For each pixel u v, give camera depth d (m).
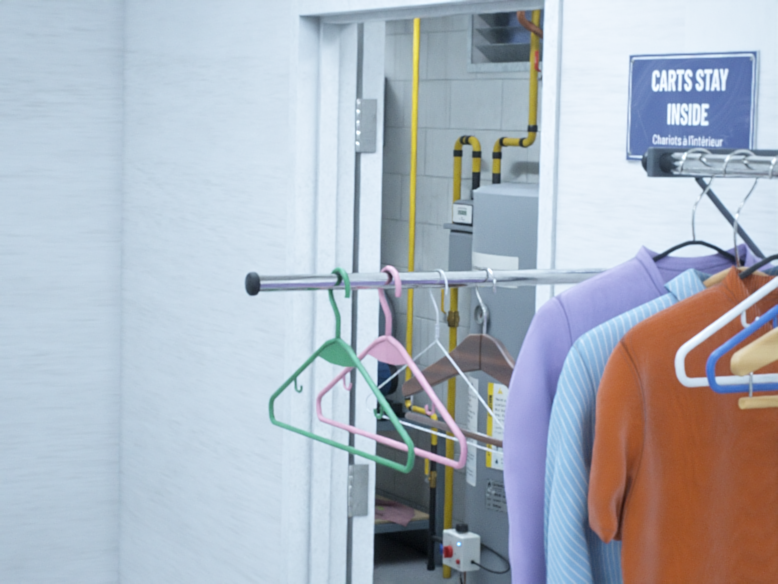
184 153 4.401
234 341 4.169
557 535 2.037
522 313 6.079
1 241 4.642
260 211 4.030
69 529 4.795
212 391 4.286
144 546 4.693
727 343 1.856
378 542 8.190
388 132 8.189
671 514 2.013
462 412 7.684
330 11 3.696
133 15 4.675
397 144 8.119
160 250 4.551
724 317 1.914
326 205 3.879
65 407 4.760
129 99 4.713
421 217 7.948
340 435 3.960
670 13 2.742
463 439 2.341
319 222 3.875
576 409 2.026
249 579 4.127
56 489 4.768
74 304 4.746
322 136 3.860
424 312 7.944
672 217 2.749
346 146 3.904
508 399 2.109
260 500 4.065
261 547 4.066
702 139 2.676
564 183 2.997
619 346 1.965
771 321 2.082
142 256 4.659
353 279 2.467
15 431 4.703
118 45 4.738
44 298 4.707
